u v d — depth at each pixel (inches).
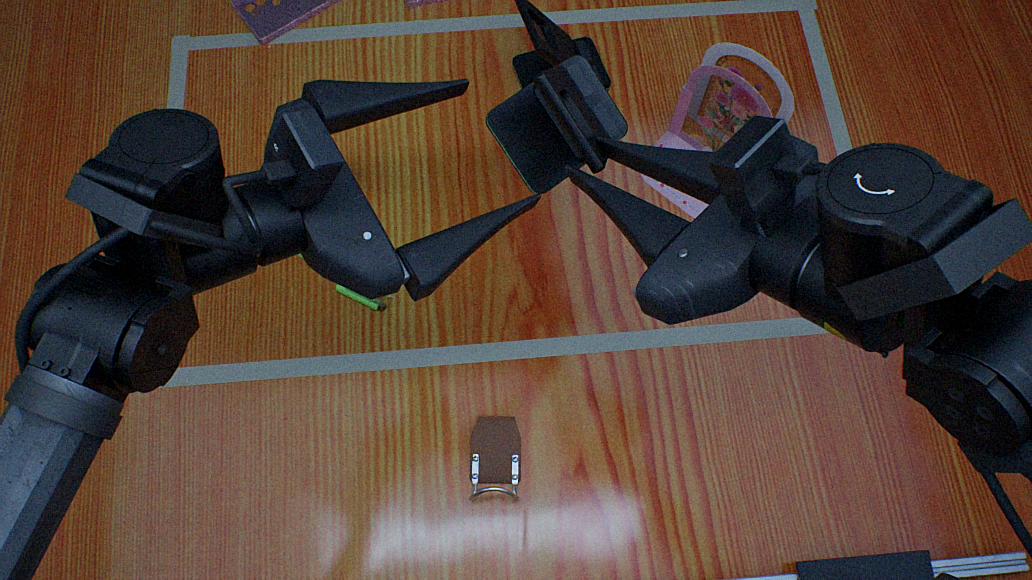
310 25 42.27
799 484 33.93
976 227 14.14
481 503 33.74
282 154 19.20
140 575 32.76
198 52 41.73
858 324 16.97
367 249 21.11
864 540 33.12
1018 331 14.62
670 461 34.30
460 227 22.74
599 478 34.07
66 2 42.95
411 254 21.76
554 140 27.37
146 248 18.36
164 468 34.28
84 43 42.00
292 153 18.86
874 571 31.71
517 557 32.98
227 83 41.05
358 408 35.16
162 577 32.74
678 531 33.30
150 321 17.15
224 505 33.74
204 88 40.95
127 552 33.08
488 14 42.45
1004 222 14.23
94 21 42.49
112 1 42.94
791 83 40.89
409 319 36.58
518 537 33.25
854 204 15.10
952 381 14.94
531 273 37.33
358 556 33.02
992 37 41.88
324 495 33.88
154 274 18.97
